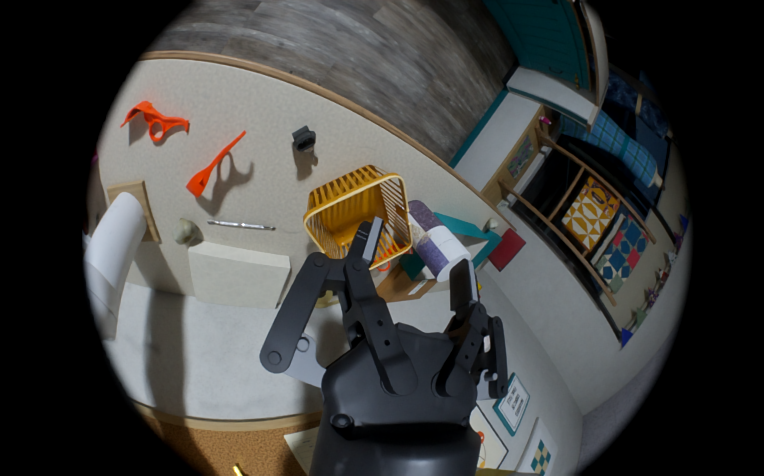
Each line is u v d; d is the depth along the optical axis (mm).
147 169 97
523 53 753
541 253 1315
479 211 562
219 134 152
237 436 119
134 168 75
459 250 306
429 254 327
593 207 821
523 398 522
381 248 462
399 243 481
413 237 360
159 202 137
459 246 314
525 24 445
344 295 102
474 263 800
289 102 177
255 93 146
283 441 167
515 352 844
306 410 259
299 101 182
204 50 273
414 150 312
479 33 757
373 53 753
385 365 62
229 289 283
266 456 117
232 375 223
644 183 411
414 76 946
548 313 1163
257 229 274
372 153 284
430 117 1219
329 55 676
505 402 477
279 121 187
